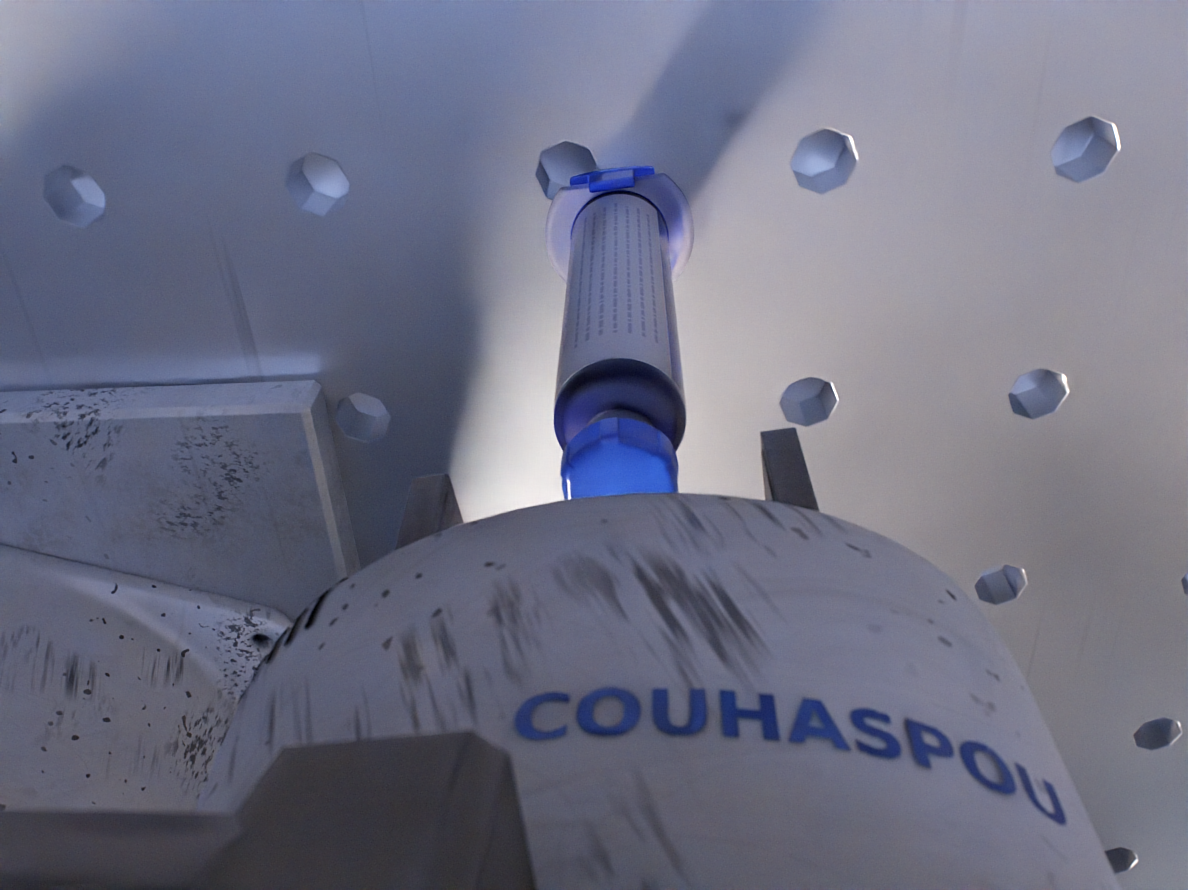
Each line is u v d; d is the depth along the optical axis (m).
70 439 0.222
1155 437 0.231
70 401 0.224
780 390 0.227
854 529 0.089
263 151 0.202
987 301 0.215
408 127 0.199
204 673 0.247
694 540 0.082
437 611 0.079
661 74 0.193
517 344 0.223
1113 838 0.302
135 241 0.213
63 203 0.214
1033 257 0.210
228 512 0.231
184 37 0.192
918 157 0.200
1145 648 0.264
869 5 0.186
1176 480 0.237
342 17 0.189
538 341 0.223
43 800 0.197
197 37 0.192
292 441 0.221
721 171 0.202
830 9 0.187
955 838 0.061
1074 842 0.068
